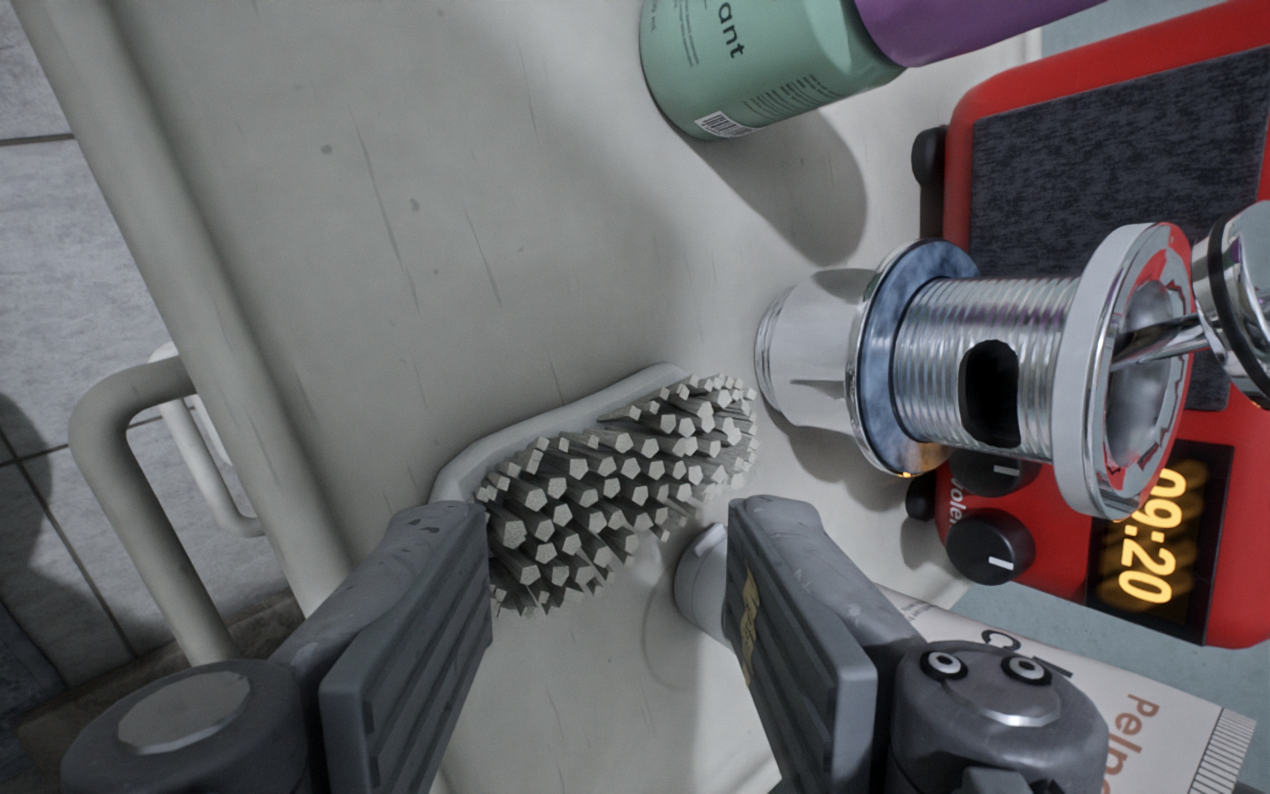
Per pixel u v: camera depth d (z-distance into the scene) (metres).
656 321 0.173
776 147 0.192
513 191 0.143
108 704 0.656
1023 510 0.220
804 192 0.202
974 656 0.051
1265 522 0.170
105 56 0.092
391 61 0.124
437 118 0.131
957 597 0.291
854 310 0.164
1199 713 0.114
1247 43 0.152
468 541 0.083
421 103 0.129
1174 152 0.165
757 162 0.188
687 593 0.183
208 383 0.106
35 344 0.612
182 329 0.103
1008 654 0.052
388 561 0.071
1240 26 0.153
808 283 0.186
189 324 0.103
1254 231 0.103
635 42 0.157
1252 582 0.174
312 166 0.118
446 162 0.133
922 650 0.052
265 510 0.115
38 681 0.644
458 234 0.137
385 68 0.124
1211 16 0.159
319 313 0.123
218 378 0.106
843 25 0.116
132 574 0.685
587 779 0.182
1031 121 0.191
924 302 0.155
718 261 0.184
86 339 0.634
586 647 0.175
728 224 0.184
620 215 0.161
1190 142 0.162
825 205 0.210
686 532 0.192
